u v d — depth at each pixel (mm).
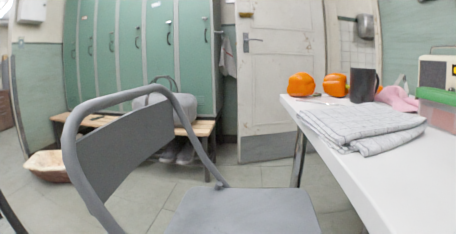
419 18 383
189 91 1494
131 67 1545
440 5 253
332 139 208
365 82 383
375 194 103
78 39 1609
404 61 521
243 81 1426
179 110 540
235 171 1432
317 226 341
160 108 481
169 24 1427
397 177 112
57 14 1528
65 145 180
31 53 1254
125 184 1205
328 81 513
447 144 119
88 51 1553
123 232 190
